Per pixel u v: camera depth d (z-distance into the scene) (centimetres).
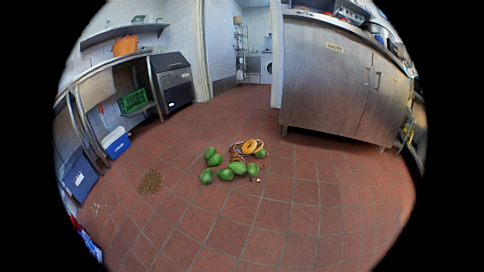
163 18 99.5
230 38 185.0
